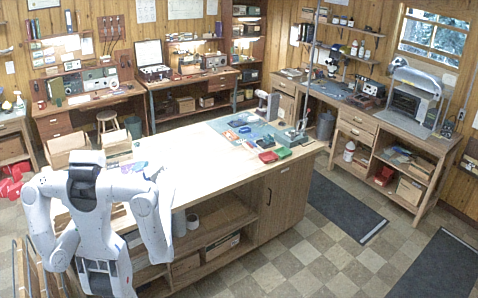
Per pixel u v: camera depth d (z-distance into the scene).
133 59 4.157
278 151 2.240
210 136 2.414
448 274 2.313
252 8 4.724
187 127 2.537
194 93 5.057
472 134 2.673
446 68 2.805
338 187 3.424
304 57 4.454
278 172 2.187
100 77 3.682
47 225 0.985
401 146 3.318
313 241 2.690
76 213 1.018
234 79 4.623
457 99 2.718
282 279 2.322
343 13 3.660
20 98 3.377
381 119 2.931
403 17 3.061
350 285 2.272
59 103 3.199
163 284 2.091
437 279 2.276
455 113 2.786
